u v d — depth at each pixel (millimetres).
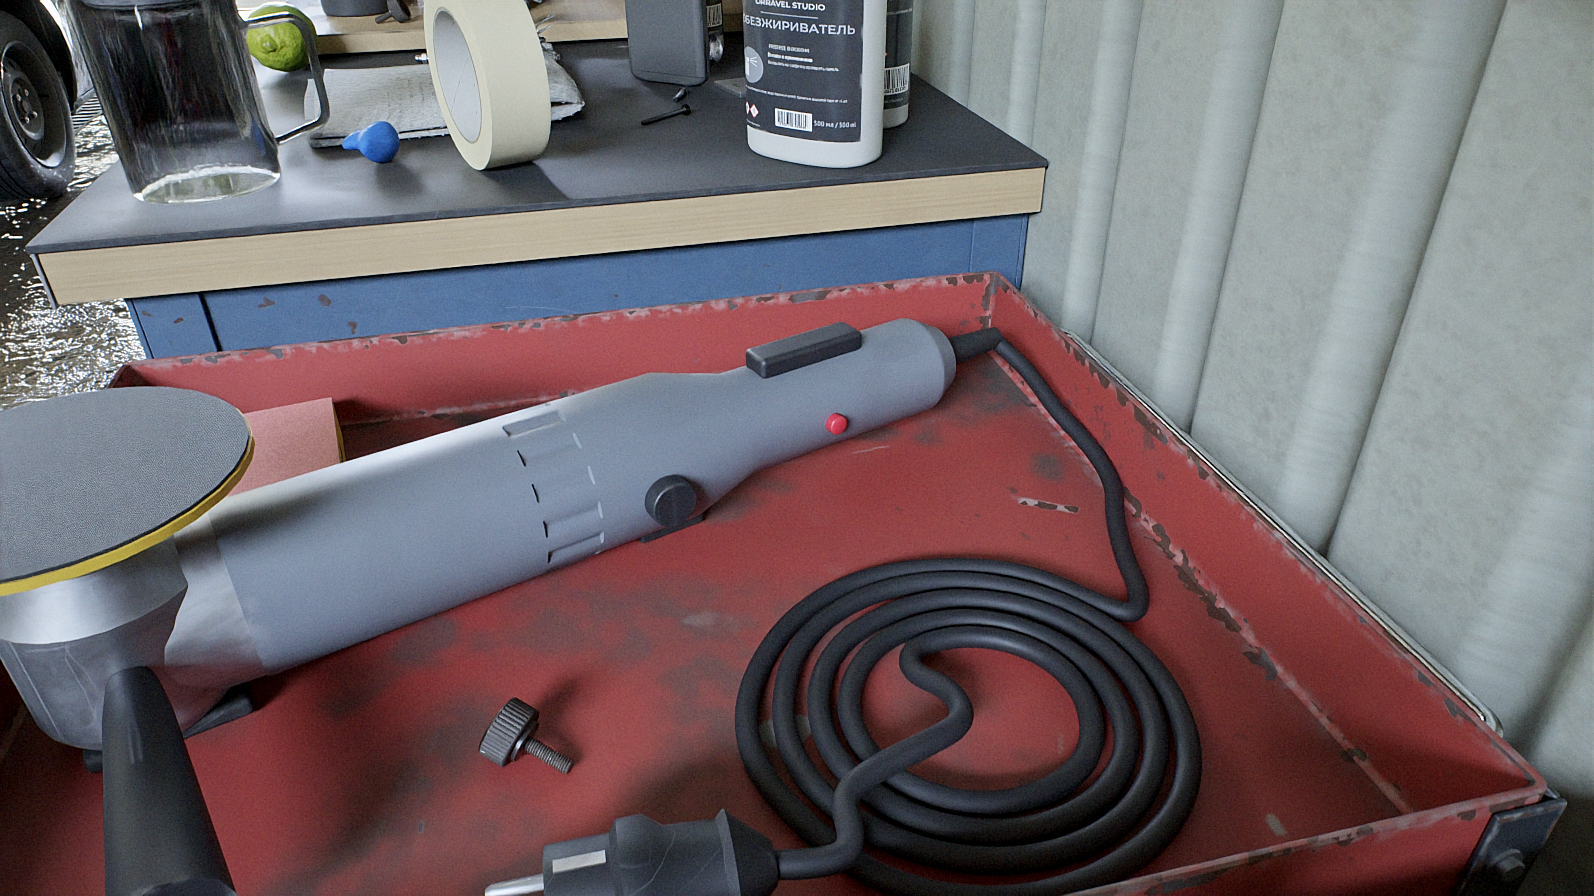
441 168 675
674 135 737
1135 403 507
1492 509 384
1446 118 395
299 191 638
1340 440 472
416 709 410
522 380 612
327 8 1037
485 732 372
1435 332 399
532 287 665
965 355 576
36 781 381
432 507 412
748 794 373
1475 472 389
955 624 439
